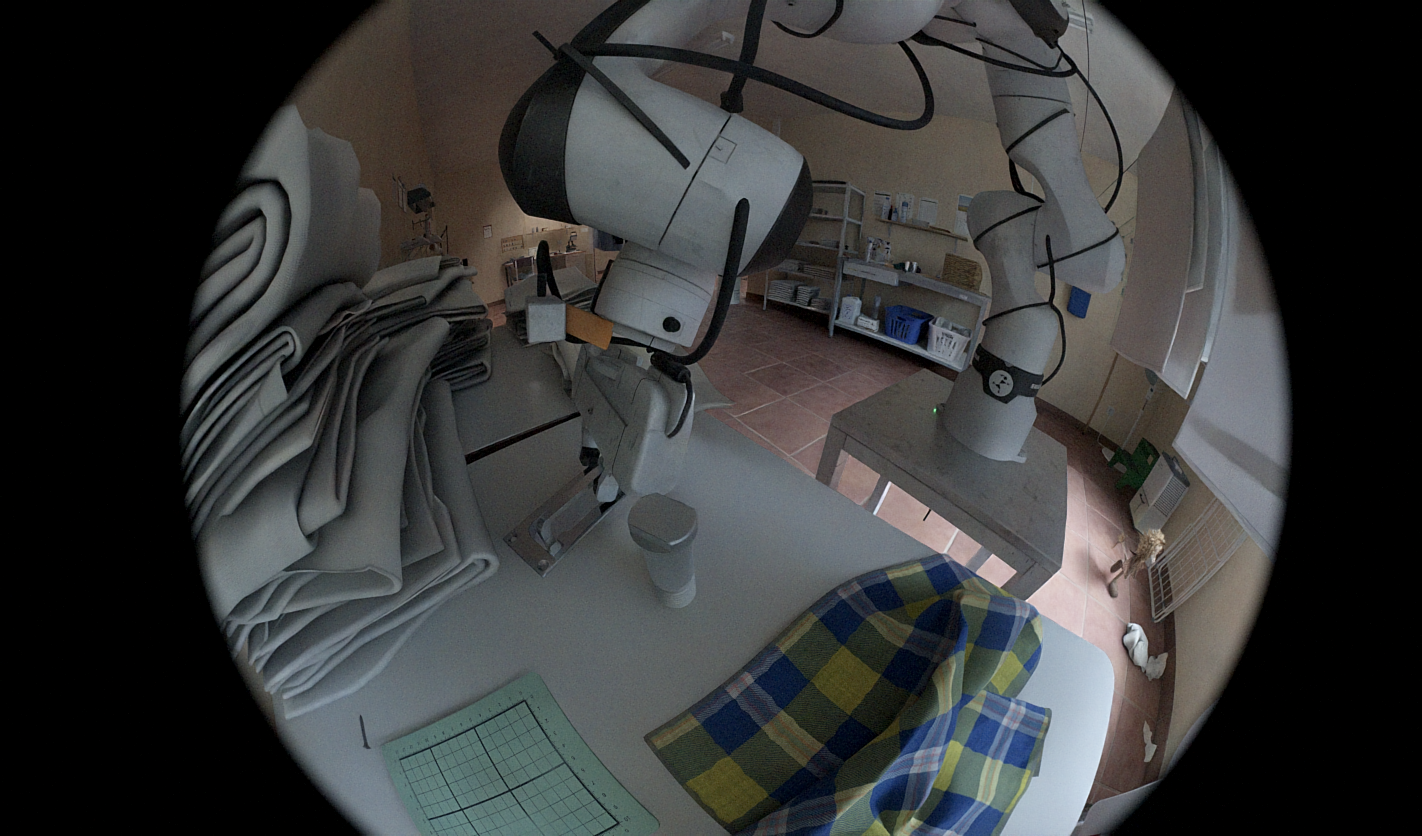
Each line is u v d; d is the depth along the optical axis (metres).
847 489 1.349
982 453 0.378
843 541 0.262
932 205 2.362
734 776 0.105
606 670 0.157
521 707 0.117
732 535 0.265
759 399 1.981
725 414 1.813
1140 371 1.276
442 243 3.311
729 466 0.341
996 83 0.124
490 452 0.340
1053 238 0.208
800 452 1.558
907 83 1.393
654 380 0.207
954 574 0.219
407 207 1.205
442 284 0.362
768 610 0.207
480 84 0.994
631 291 0.205
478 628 0.156
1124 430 1.547
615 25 0.062
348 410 0.106
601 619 0.189
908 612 0.198
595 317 0.213
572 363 0.411
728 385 2.118
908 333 2.598
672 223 0.132
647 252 0.199
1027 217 0.229
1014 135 0.160
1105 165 0.760
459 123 1.463
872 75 1.442
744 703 0.147
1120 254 0.138
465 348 0.470
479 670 0.129
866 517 0.286
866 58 1.204
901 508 1.252
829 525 0.277
